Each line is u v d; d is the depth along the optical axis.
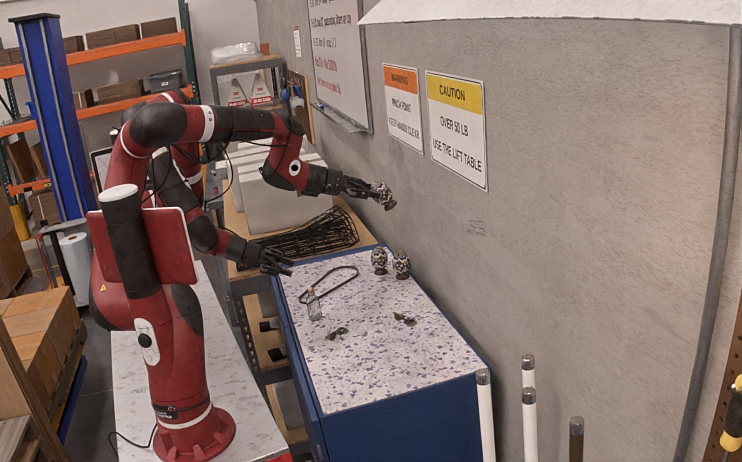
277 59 4.369
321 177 1.543
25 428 1.780
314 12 2.807
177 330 1.077
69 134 3.660
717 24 0.157
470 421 1.394
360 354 1.443
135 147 1.180
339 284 1.807
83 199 3.858
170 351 1.059
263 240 2.214
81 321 3.123
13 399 1.835
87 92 5.631
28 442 1.839
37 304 2.813
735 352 0.623
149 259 1.006
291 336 1.552
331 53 2.563
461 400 1.356
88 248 3.780
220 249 1.664
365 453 1.296
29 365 2.220
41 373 2.333
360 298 1.731
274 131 1.400
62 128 3.603
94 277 1.121
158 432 1.179
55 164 3.680
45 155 3.625
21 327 2.559
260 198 2.326
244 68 4.287
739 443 0.584
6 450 1.656
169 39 5.664
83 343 3.079
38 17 3.236
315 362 1.416
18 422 1.802
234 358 1.493
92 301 1.104
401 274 1.832
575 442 0.900
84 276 3.753
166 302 1.060
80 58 5.302
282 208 2.380
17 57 5.099
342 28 2.257
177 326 1.079
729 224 0.609
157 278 1.032
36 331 2.518
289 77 4.201
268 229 2.386
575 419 0.901
